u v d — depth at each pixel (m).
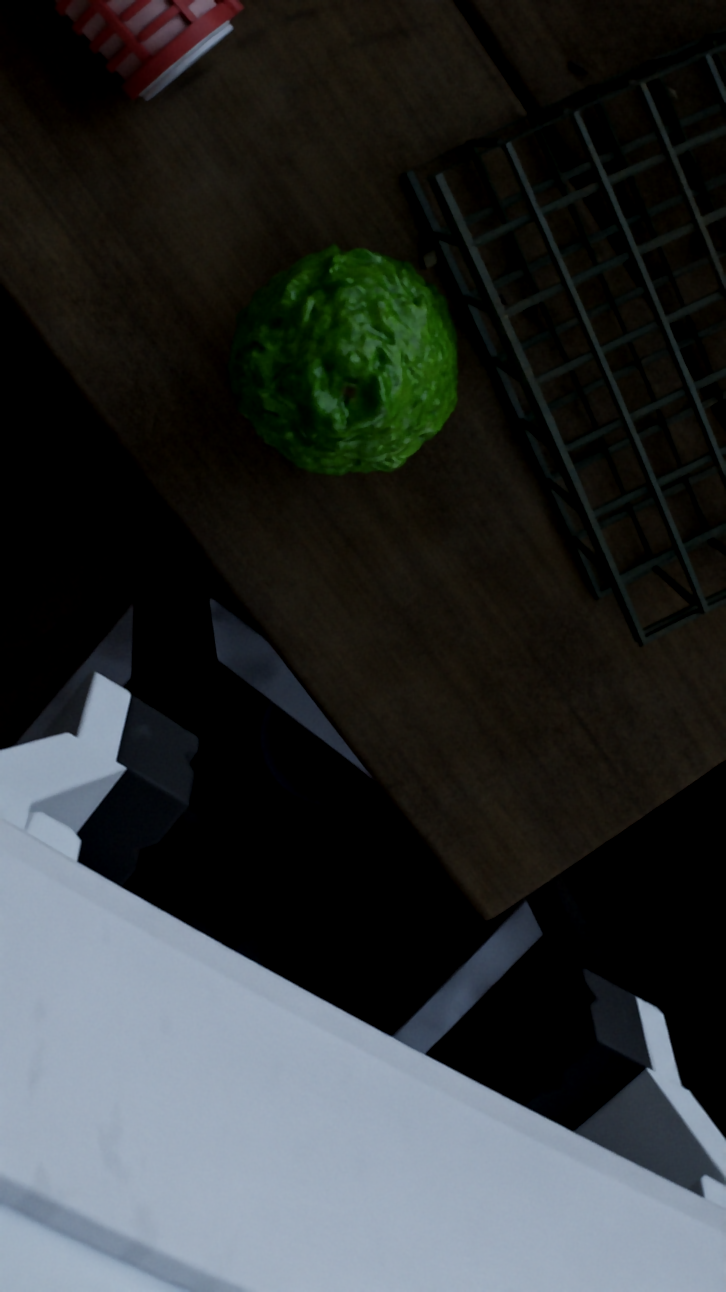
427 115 0.392
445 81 0.390
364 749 0.446
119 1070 0.112
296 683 1.143
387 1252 0.115
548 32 0.389
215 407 0.409
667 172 0.405
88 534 1.226
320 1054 0.129
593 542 0.392
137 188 0.387
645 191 0.406
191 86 0.381
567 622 0.442
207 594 1.096
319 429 0.358
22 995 0.111
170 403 0.407
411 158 0.395
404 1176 0.123
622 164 0.400
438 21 0.384
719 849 1.198
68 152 0.382
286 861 1.336
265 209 0.394
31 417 1.190
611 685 0.450
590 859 1.384
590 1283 0.127
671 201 0.405
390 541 0.427
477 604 0.437
